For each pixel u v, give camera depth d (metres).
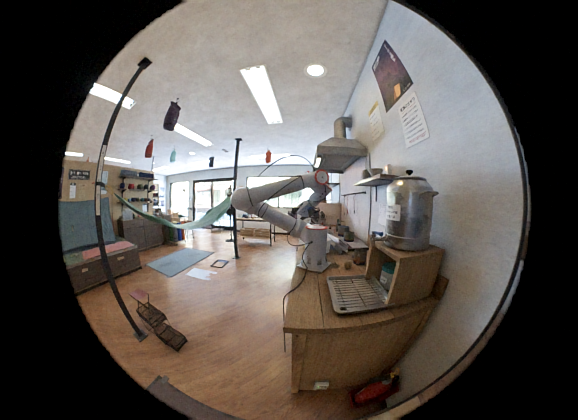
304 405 0.261
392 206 0.445
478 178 0.184
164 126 1.020
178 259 2.281
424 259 0.341
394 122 0.664
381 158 0.914
